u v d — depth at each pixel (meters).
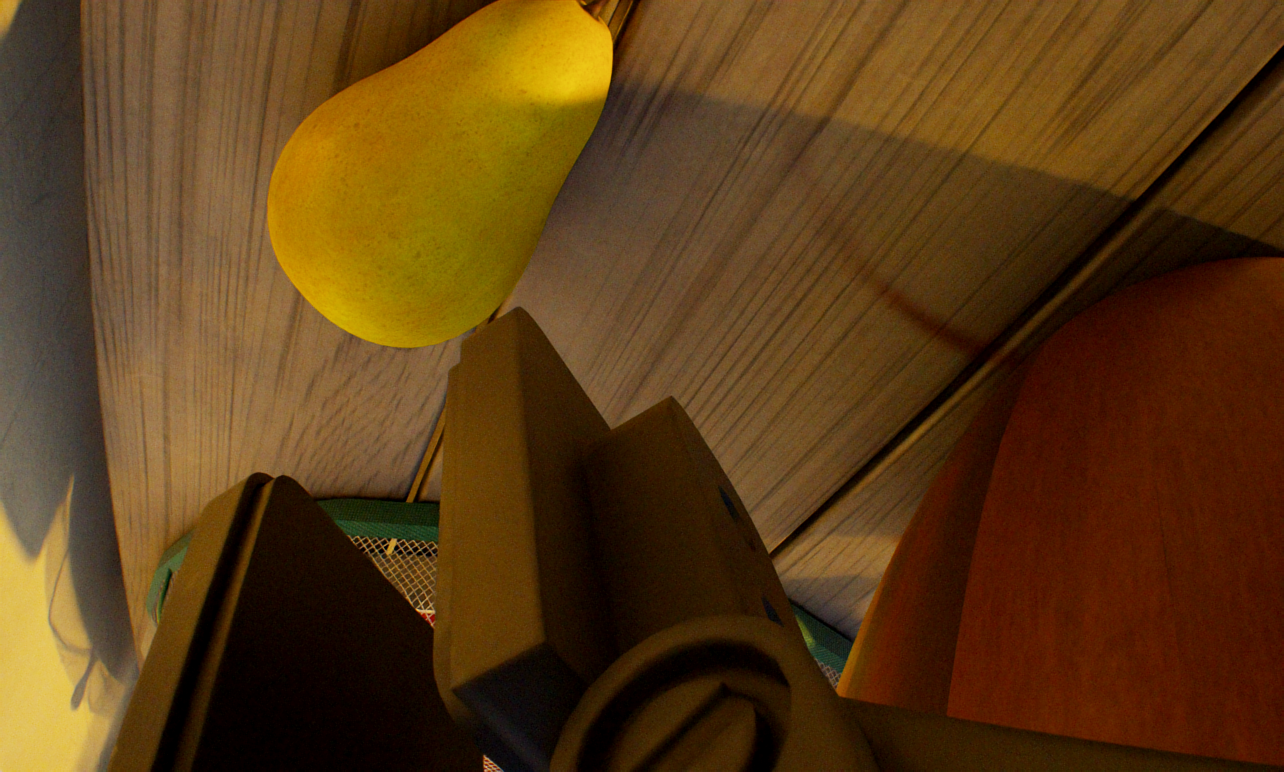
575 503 0.058
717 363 0.312
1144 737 0.132
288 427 0.373
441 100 0.202
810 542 0.388
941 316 0.284
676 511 0.057
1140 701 0.137
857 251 0.269
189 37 0.239
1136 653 0.144
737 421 0.334
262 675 0.060
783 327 0.296
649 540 0.056
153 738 0.051
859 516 0.370
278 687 0.061
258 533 0.069
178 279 0.314
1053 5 0.204
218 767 0.051
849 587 0.412
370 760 0.067
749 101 0.237
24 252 0.304
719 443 0.344
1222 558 0.145
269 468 0.399
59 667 0.505
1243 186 0.231
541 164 0.212
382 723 0.071
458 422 0.062
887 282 0.277
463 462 0.057
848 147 0.243
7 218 0.281
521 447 0.055
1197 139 0.230
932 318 0.285
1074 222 0.250
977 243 0.261
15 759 0.455
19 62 0.250
